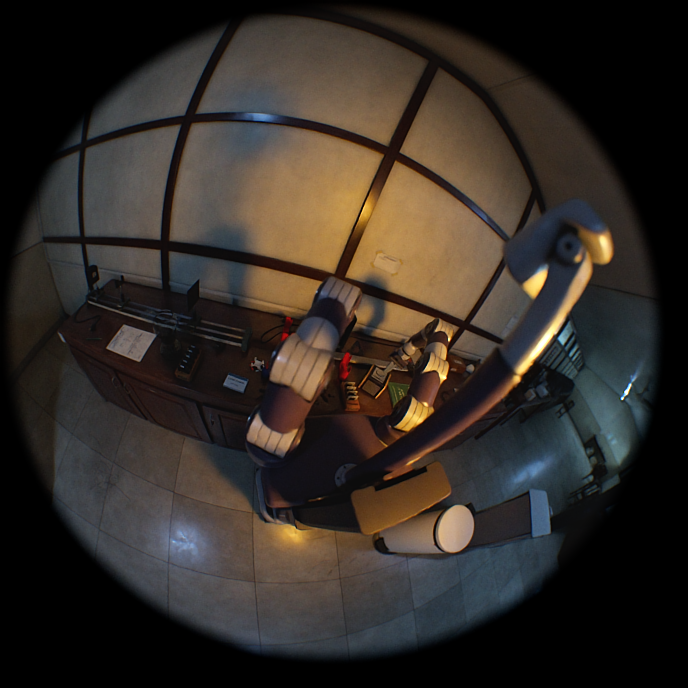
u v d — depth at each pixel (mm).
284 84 435
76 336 486
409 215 1012
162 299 1036
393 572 702
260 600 361
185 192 768
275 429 336
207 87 328
